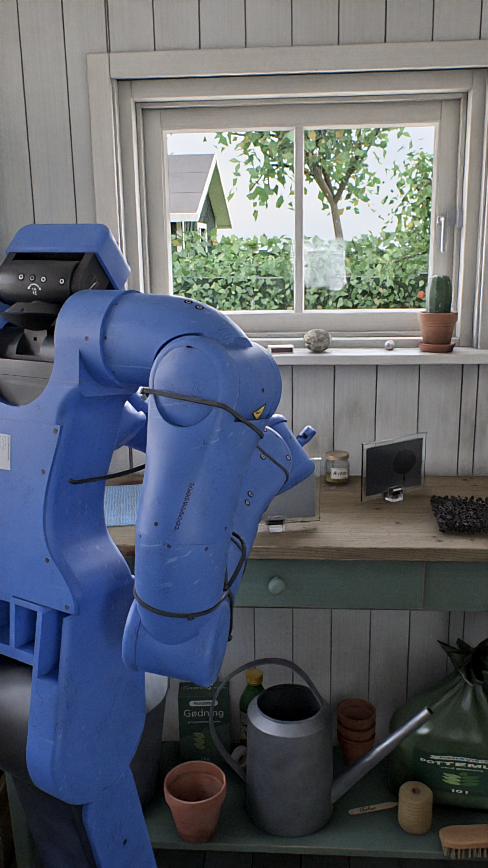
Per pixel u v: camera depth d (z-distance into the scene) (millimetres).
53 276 804
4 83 1598
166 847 1560
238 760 1749
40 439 797
